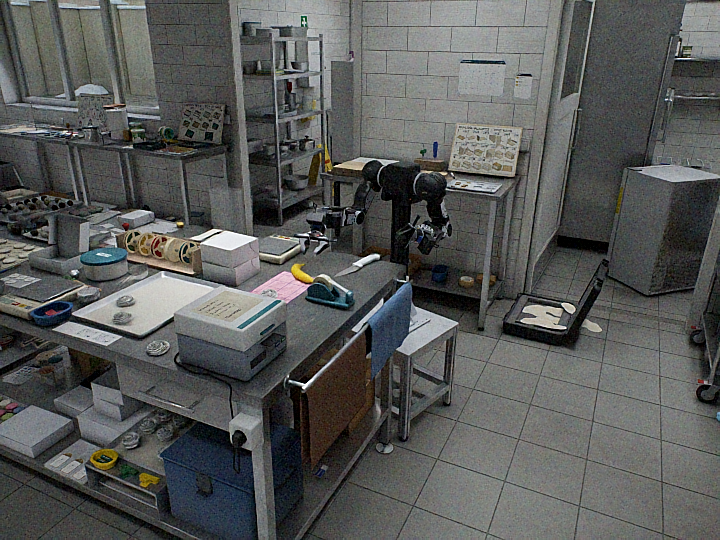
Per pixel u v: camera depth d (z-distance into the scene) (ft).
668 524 7.204
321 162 20.515
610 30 14.085
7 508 7.326
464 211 13.065
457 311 12.646
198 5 14.252
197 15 14.366
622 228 13.915
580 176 15.566
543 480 7.870
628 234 13.753
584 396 9.716
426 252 7.106
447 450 8.405
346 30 22.636
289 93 19.315
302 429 5.088
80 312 5.938
